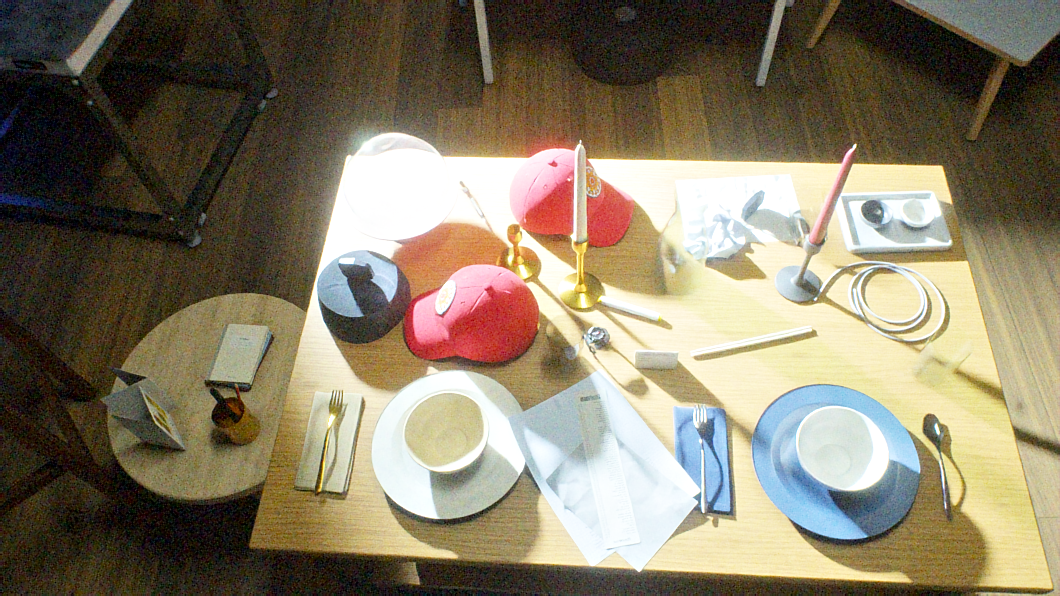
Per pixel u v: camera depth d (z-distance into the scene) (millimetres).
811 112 2743
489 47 2771
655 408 1360
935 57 2858
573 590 1726
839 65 2859
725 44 2948
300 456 1347
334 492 1305
